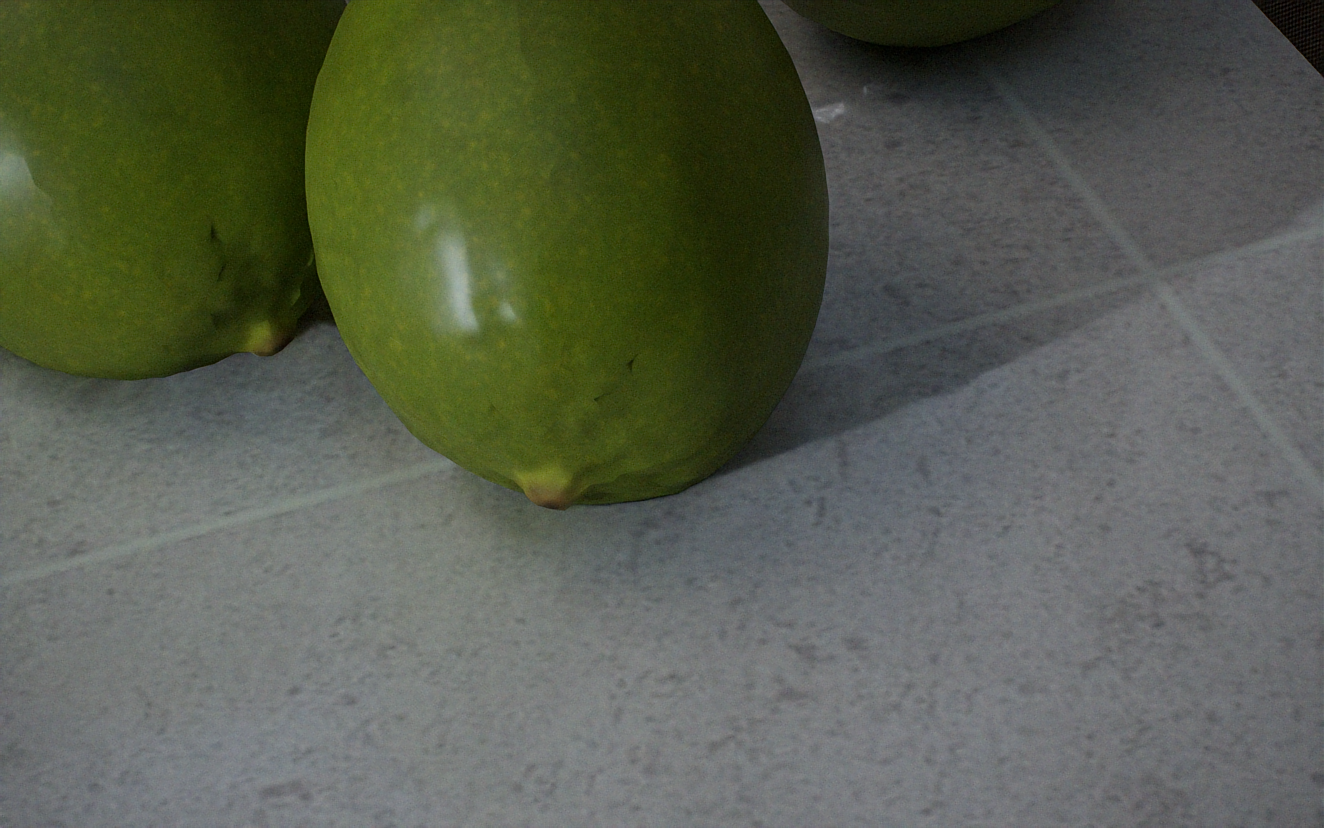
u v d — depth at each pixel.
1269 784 0.386
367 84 0.409
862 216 0.476
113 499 0.440
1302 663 0.401
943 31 0.487
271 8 0.436
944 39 0.492
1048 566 0.417
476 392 0.403
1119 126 0.488
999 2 0.482
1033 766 0.391
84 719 0.408
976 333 0.454
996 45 0.506
